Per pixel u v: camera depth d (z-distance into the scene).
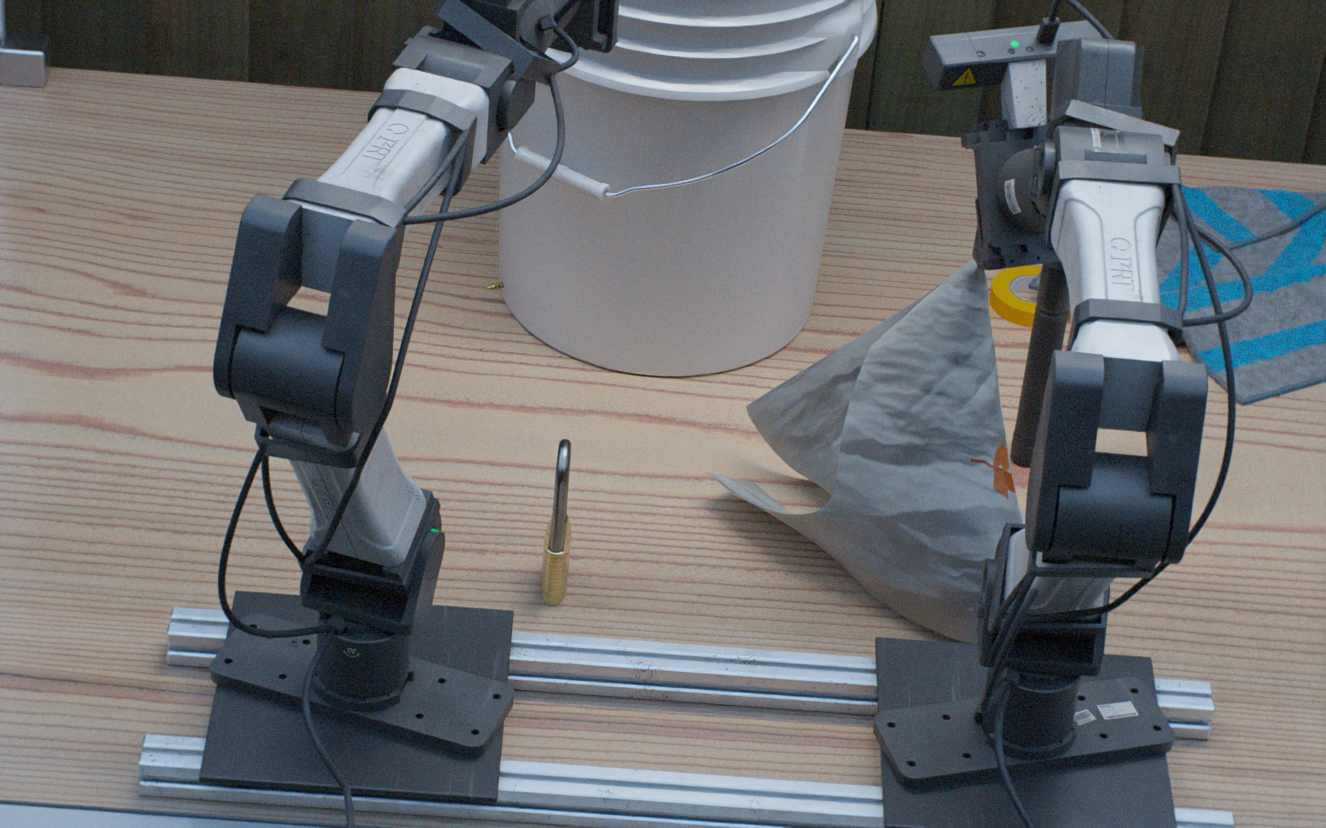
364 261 1.971
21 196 2.843
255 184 2.887
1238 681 2.446
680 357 2.687
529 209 2.666
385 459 2.147
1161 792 2.286
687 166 2.574
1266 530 2.597
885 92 3.126
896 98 3.130
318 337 1.994
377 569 2.229
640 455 2.613
